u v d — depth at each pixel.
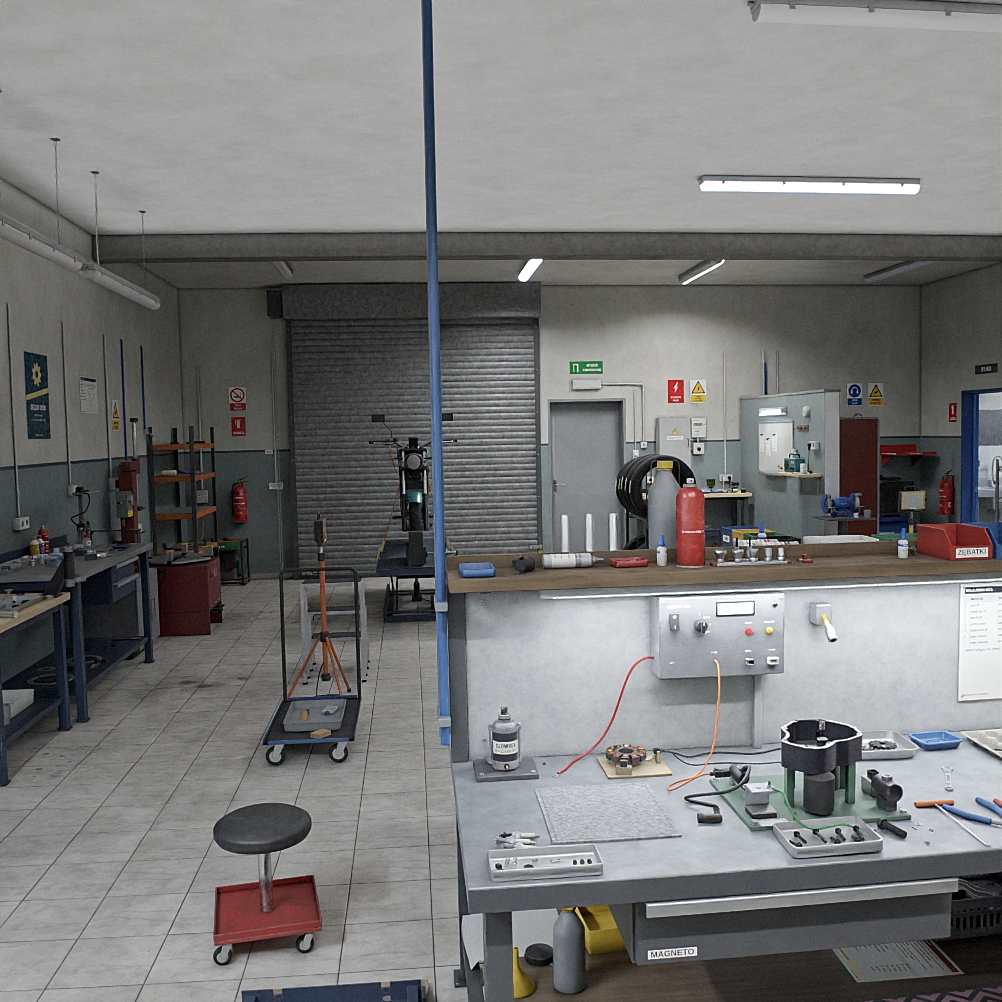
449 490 11.259
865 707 2.343
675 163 6.160
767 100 4.975
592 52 4.302
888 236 8.551
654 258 8.509
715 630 2.193
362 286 10.777
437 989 2.844
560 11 3.866
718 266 10.169
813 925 1.710
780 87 4.782
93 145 5.471
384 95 4.803
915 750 2.182
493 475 11.304
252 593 10.204
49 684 5.732
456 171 6.257
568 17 3.925
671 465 2.345
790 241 8.466
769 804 1.891
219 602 8.592
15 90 4.554
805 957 2.576
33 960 3.018
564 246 8.275
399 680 6.485
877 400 11.766
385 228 7.958
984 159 6.121
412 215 7.503
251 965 2.988
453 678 2.230
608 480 11.668
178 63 4.302
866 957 2.563
